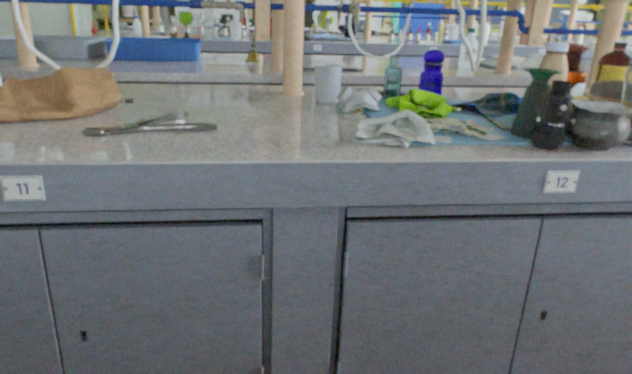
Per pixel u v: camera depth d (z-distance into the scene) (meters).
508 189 0.845
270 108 1.186
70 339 0.883
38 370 0.898
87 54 2.068
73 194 0.764
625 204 0.912
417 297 0.934
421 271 0.914
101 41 2.225
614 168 0.854
